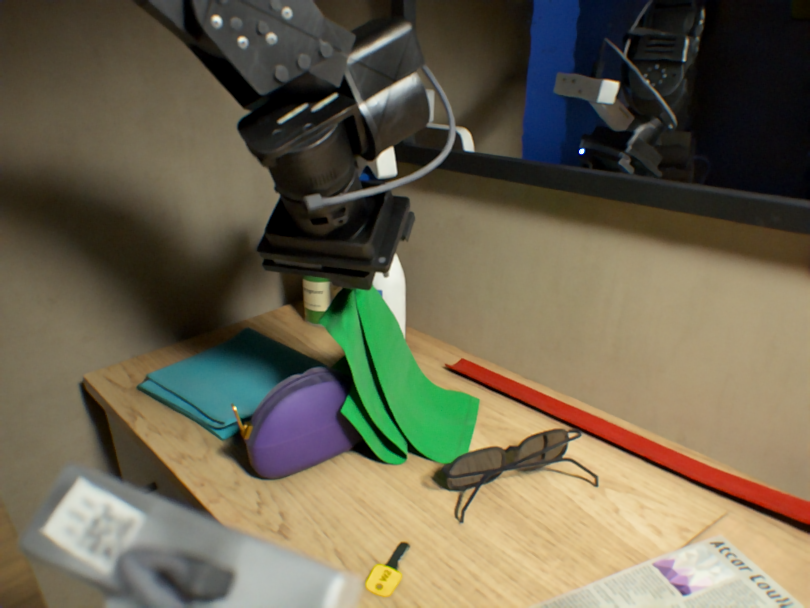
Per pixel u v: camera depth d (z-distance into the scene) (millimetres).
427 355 724
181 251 755
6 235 609
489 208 646
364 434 513
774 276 462
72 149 630
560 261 600
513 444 560
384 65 352
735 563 426
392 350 546
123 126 660
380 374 517
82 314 688
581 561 432
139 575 105
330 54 328
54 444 709
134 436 585
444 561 431
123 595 144
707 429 539
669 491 501
